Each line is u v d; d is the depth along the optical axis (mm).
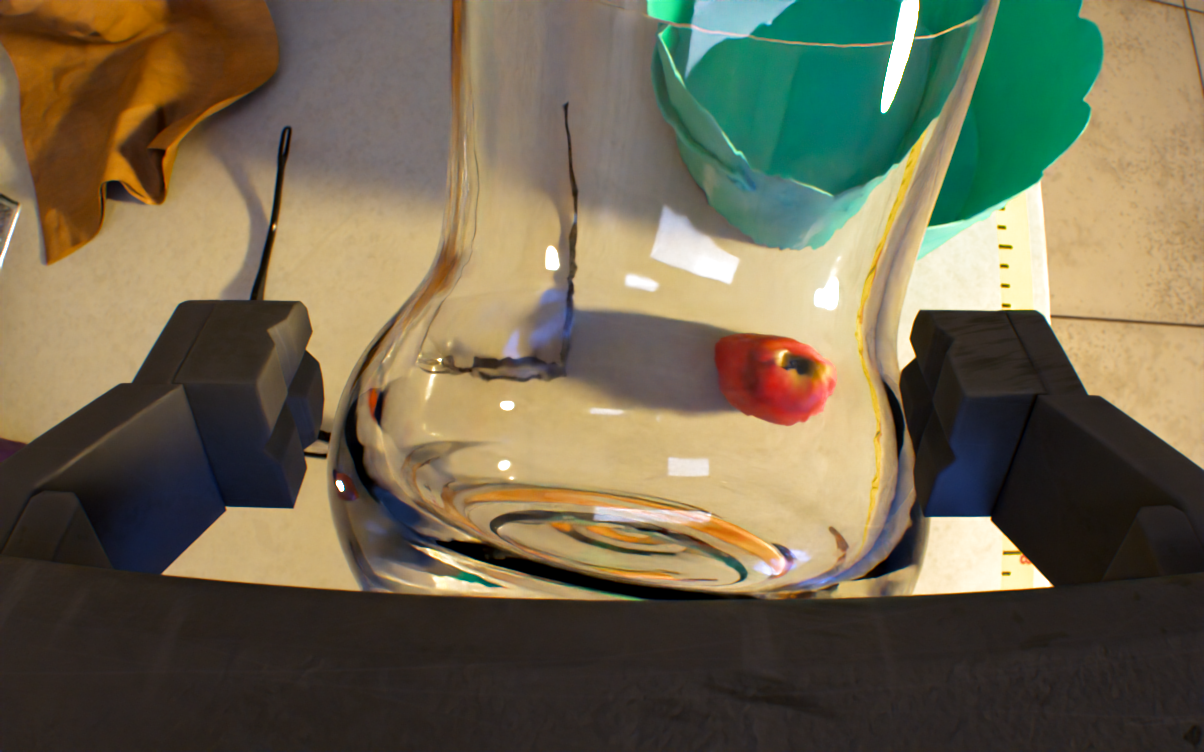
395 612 57
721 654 54
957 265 435
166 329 95
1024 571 414
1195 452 1200
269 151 452
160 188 434
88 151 455
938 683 51
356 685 52
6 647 52
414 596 59
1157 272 1239
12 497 73
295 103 456
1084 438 82
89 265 447
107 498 83
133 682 51
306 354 107
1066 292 1239
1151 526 70
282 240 446
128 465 84
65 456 78
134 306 443
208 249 446
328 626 55
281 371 95
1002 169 399
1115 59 1288
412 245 443
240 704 50
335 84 456
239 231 447
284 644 54
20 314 445
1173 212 1252
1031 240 436
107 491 82
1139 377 1219
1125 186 1259
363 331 438
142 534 88
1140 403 1213
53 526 70
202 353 92
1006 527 95
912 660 53
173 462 90
